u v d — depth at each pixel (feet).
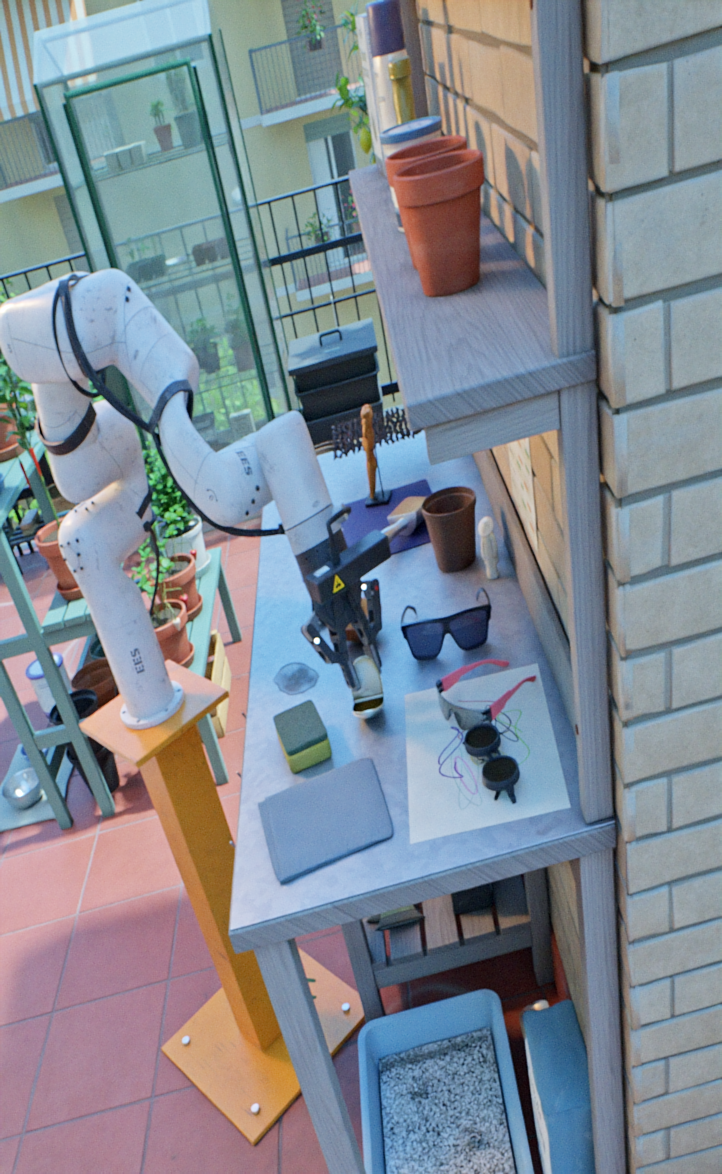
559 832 3.466
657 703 3.067
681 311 2.425
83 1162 6.601
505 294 3.132
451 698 4.230
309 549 3.900
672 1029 3.963
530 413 2.647
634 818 3.308
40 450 9.043
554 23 2.168
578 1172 5.075
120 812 9.517
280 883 3.585
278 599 5.284
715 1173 4.605
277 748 4.236
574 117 2.272
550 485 3.714
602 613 3.003
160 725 5.358
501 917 6.585
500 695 4.167
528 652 4.369
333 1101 4.092
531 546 4.523
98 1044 7.356
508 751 3.870
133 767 10.058
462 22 3.970
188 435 3.765
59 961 8.128
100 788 9.308
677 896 3.548
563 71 2.220
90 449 4.567
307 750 4.033
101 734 5.422
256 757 4.219
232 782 9.486
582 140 2.300
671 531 2.750
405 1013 6.436
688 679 3.033
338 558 3.798
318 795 3.889
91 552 4.802
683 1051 4.078
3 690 8.609
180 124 11.633
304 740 4.028
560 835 3.453
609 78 2.129
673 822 3.350
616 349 2.451
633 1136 4.398
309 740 4.020
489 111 3.764
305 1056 3.913
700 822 3.389
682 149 2.230
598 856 3.553
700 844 3.425
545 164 2.323
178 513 9.402
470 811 3.652
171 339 3.897
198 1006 7.422
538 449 3.849
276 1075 6.732
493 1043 6.496
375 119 5.238
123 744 5.295
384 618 4.879
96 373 3.776
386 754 4.032
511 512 4.790
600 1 2.059
